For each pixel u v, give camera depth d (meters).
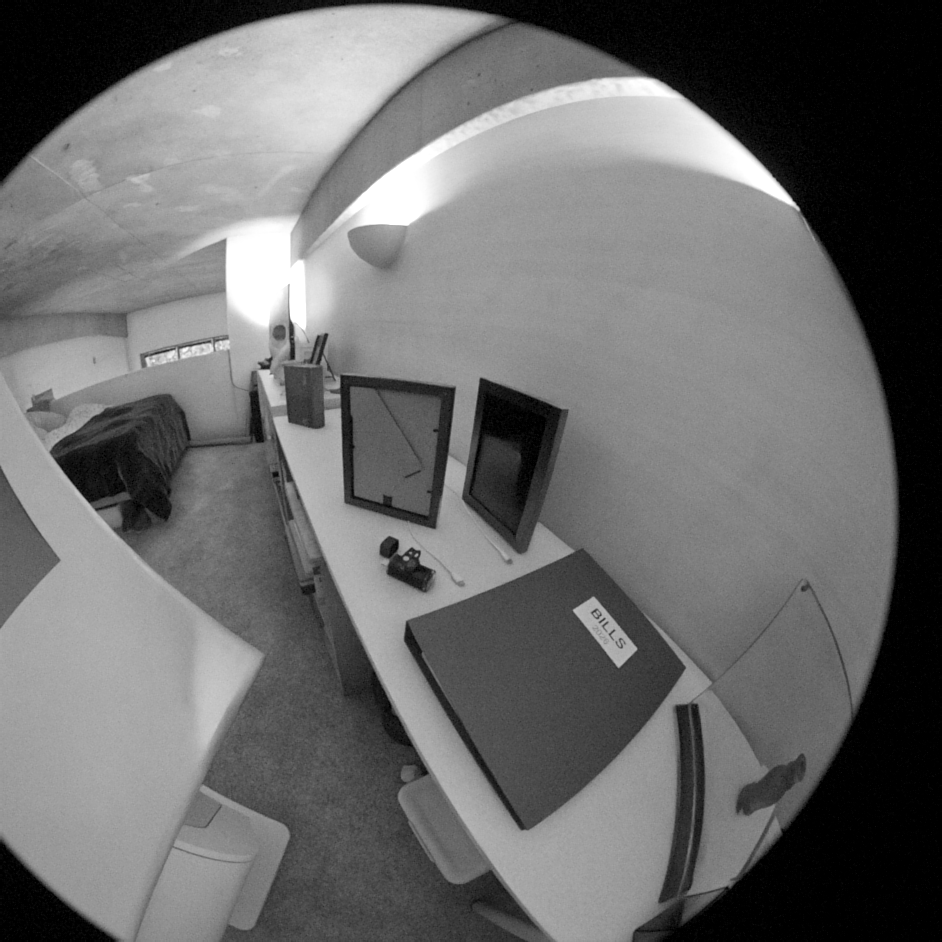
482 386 0.495
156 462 1.678
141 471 1.436
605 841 0.128
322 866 0.455
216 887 0.129
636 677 0.269
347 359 1.432
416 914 0.320
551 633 0.326
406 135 0.445
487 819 0.182
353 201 0.852
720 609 0.253
